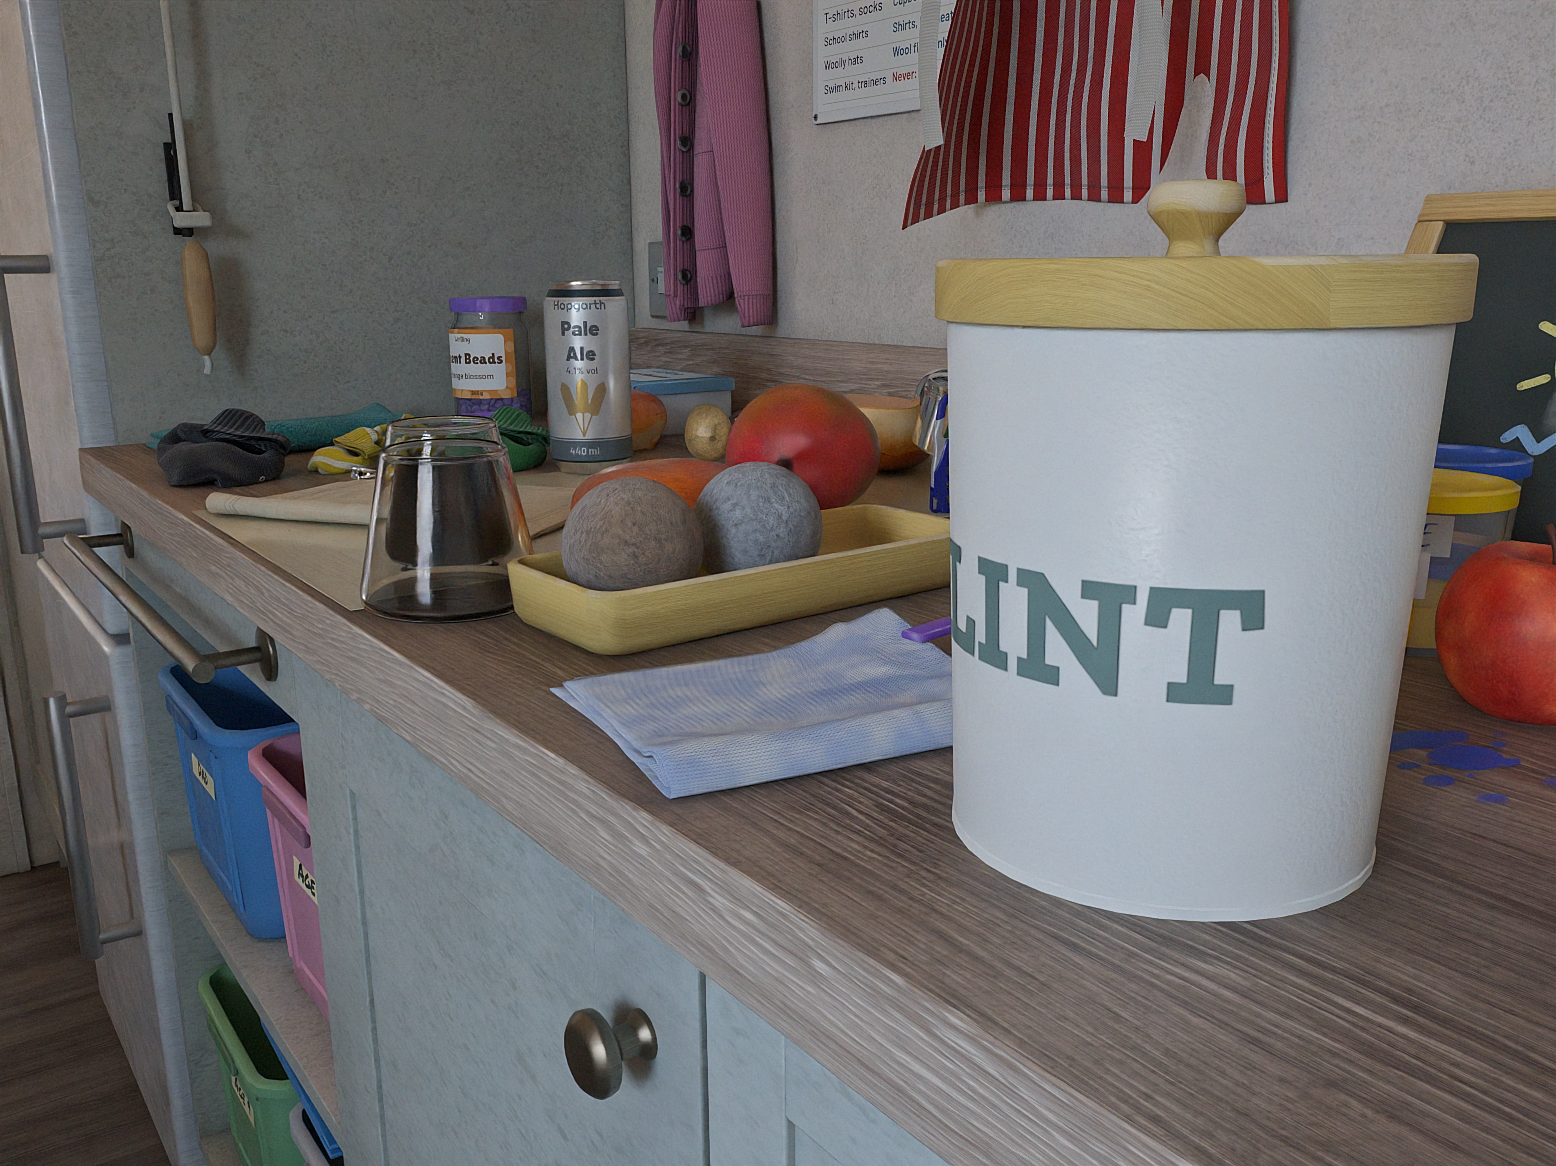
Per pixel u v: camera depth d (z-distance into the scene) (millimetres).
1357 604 324
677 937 403
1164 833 335
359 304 1394
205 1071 1410
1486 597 471
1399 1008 300
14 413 1287
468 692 527
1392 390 310
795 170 1294
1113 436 314
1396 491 321
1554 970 315
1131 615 323
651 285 1528
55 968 2094
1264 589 315
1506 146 758
